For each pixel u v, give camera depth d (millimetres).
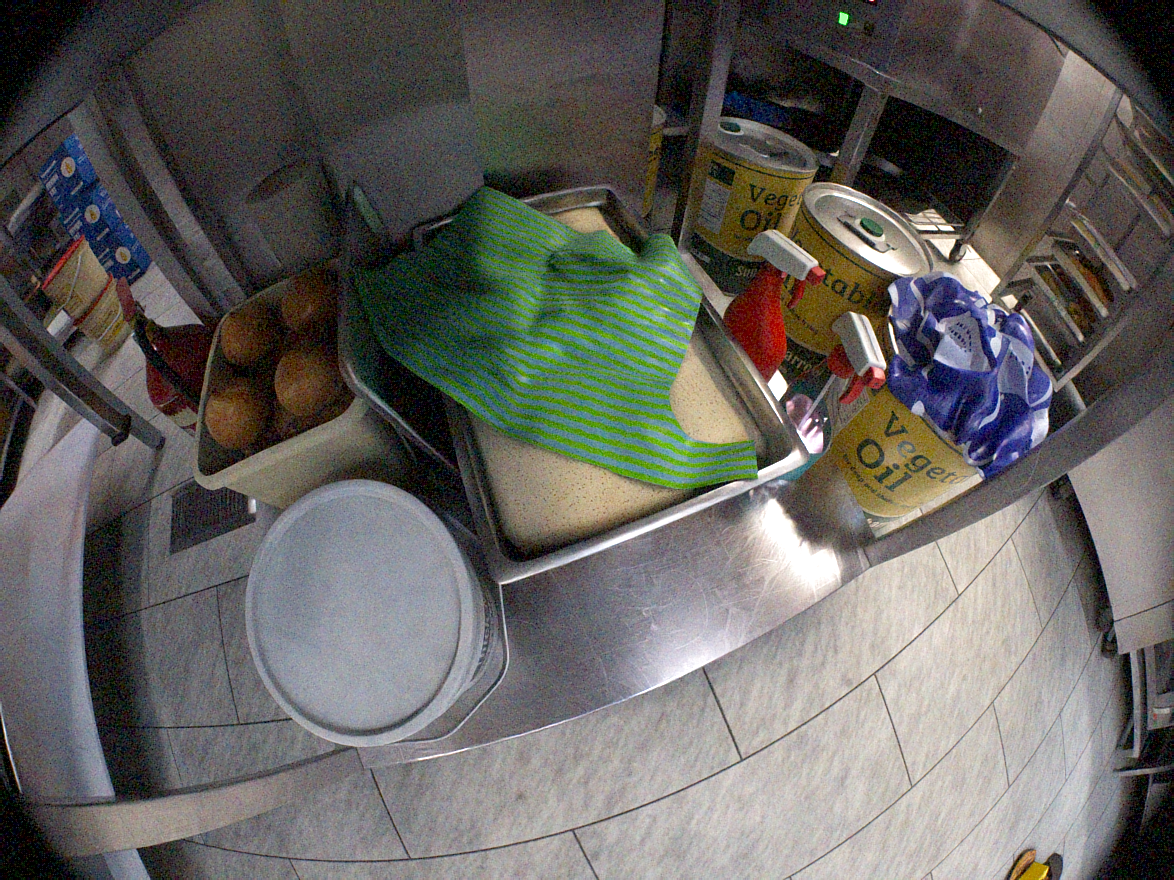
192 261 415
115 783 309
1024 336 330
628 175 646
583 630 465
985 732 482
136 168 236
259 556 300
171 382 365
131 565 613
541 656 451
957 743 487
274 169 387
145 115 167
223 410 294
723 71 424
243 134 315
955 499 336
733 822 480
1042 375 322
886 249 551
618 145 584
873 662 593
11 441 751
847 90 1178
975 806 396
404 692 267
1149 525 322
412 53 341
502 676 365
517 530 378
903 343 442
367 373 338
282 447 305
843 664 597
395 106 400
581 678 440
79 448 503
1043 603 595
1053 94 424
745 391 441
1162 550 267
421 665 278
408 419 402
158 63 143
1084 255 650
